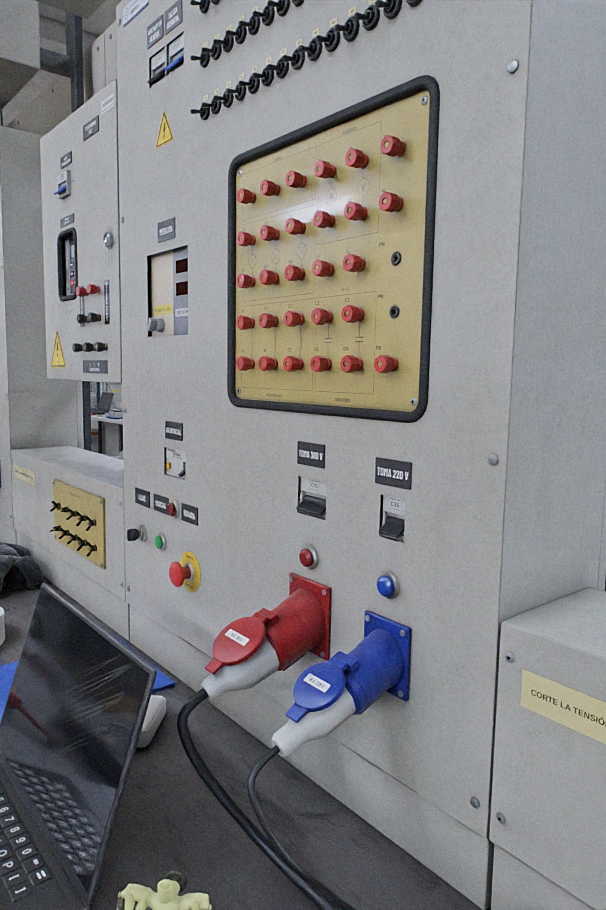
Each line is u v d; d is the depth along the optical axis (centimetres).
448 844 66.7
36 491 161.1
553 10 55.3
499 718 60.2
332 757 80.1
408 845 71.1
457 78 59.3
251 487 88.9
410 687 68.5
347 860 70.1
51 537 154.6
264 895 65.3
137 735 62.8
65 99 197.0
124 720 64.7
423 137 63.2
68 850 66.2
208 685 71.4
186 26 94.3
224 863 69.4
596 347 65.6
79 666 74.4
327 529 77.2
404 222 65.7
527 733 58.0
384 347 68.8
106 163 118.0
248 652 71.3
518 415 58.2
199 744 91.3
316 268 73.4
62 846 67.2
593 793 53.6
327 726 63.2
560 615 61.0
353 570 74.2
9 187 169.5
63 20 467.0
